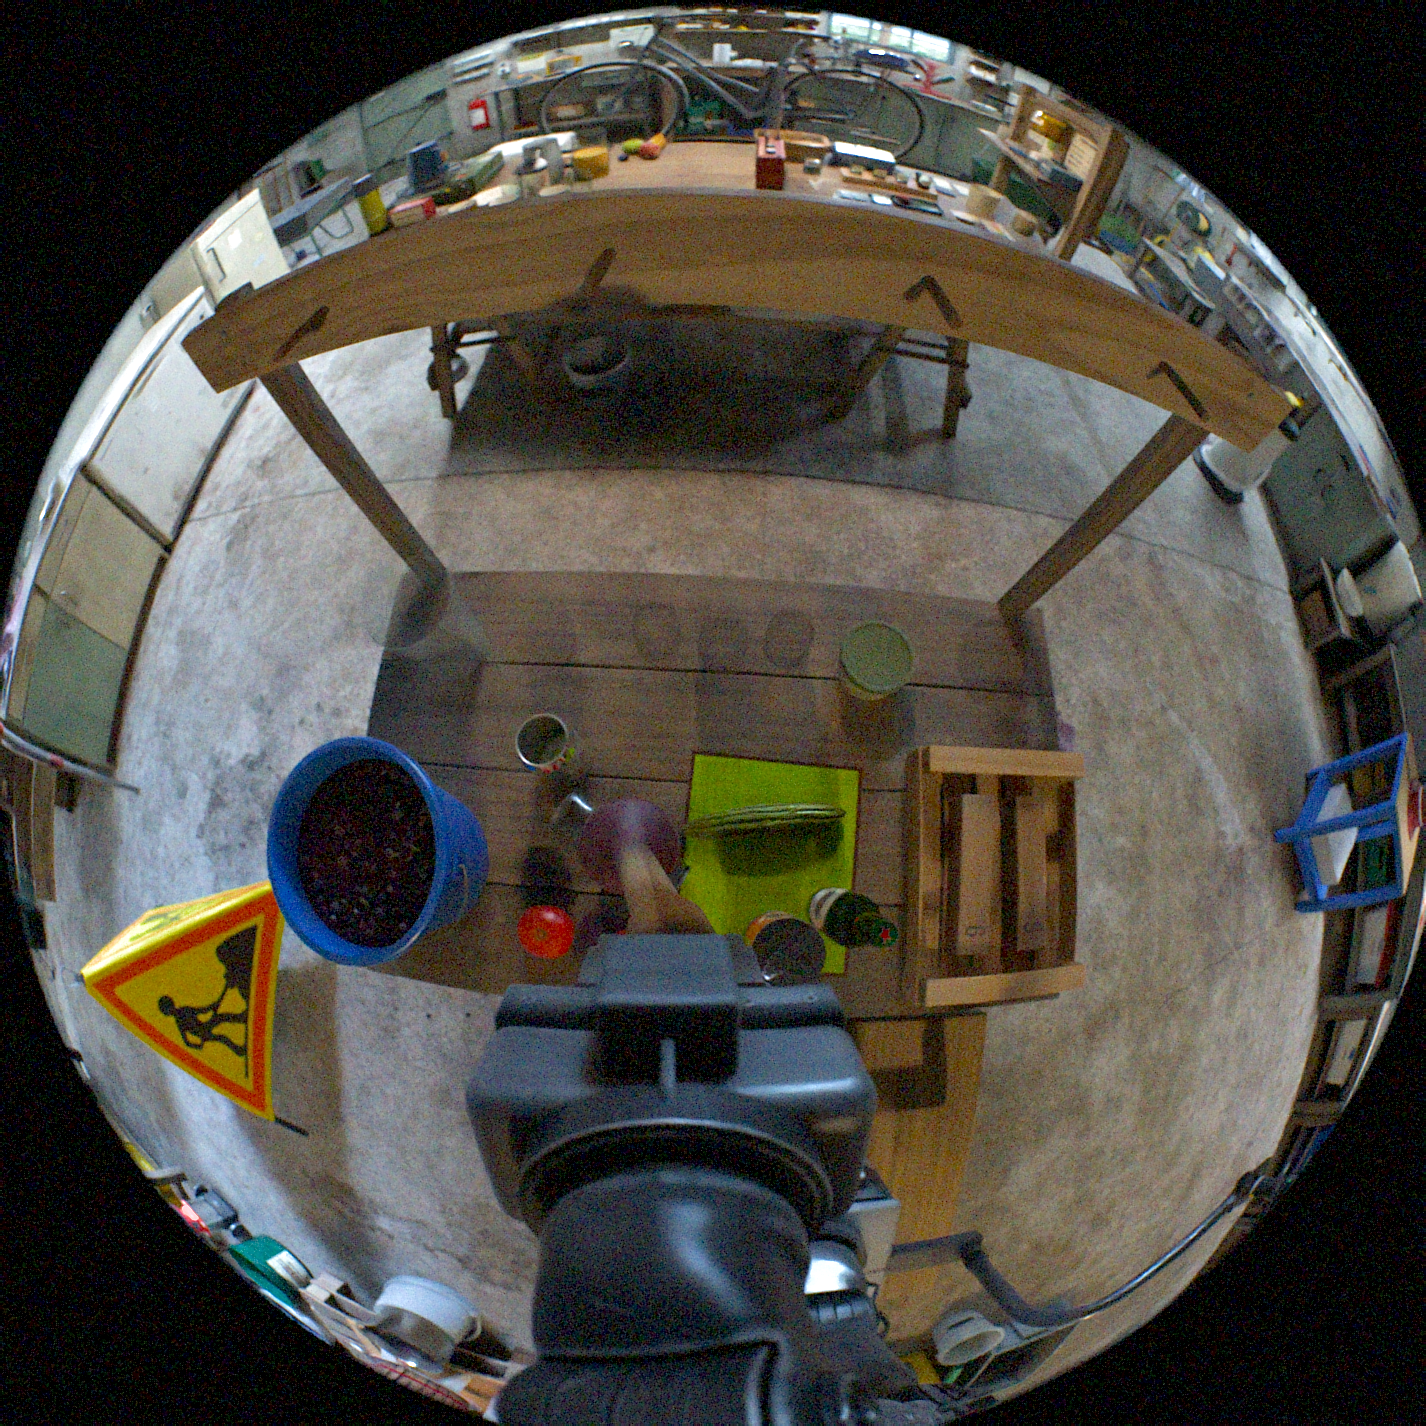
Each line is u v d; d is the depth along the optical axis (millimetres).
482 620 730
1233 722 1545
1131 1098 1229
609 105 1319
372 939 485
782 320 1545
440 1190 1127
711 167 1103
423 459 1677
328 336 292
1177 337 245
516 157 1233
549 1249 69
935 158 2278
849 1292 353
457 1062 1238
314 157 1657
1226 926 1365
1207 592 1674
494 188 1048
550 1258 66
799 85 1800
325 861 500
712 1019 113
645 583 748
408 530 620
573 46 1420
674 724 703
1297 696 1595
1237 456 1619
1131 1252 1027
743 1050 125
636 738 698
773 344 1844
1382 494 990
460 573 747
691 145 1169
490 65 1399
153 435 1213
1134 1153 1171
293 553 1583
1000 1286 353
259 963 1077
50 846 755
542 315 1534
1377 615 1217
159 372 1066
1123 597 1636
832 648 734
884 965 640
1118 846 1429
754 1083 112
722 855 664
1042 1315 262
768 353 1829
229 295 221
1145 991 1319
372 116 1482
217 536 1607
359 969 1282
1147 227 2280
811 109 1397
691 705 710
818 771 691
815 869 663
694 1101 97
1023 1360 766
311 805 514
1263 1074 1201
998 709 723
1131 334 263
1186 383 283
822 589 755
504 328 1361
